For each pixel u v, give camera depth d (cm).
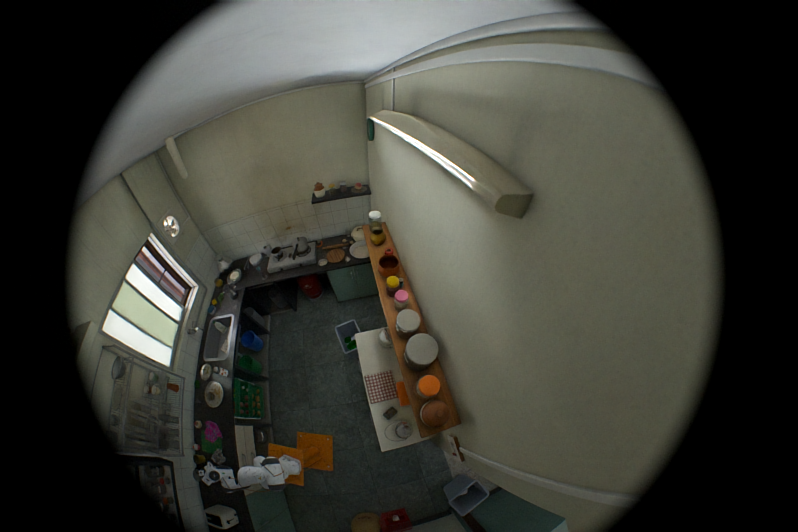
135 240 70.4
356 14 13.7
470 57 21.8
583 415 17.7
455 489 116.7
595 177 14.1
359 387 210.8
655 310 8.9
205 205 151.4
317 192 183.6
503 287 38.6
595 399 16.2
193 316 144.3
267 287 288.9
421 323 103.3
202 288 168.4
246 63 22.8
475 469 58.4
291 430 168.3
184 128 67.0
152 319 88.7
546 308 27.4
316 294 292.2
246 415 146.6
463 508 98.1
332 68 58.7
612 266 14.7
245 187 160.6
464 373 64.2
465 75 27.1
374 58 47.7
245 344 207.6
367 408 195.2
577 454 16.3
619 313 14.0
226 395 119.5
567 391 22.1
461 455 71.8
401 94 61.8
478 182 29.1
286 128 132.5
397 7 12.0
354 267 230.3
